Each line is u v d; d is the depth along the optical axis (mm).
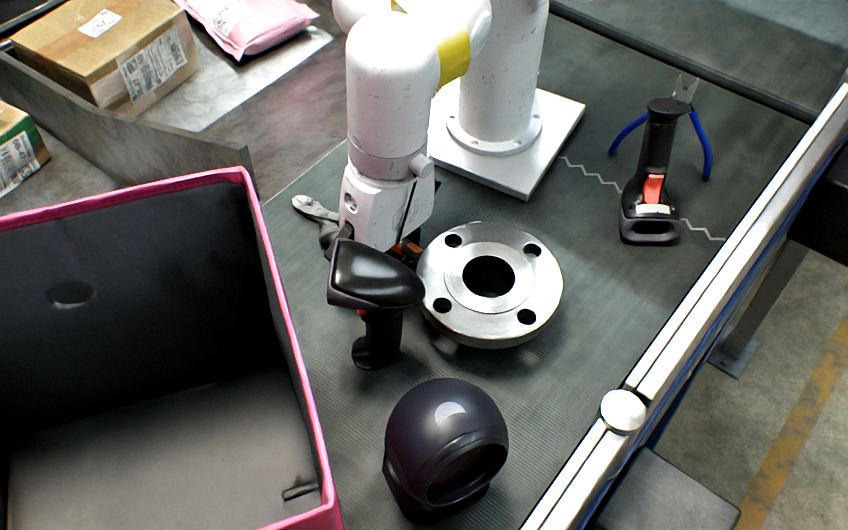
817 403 1659
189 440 719
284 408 738
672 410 1242
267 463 705
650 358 679
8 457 706
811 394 1672
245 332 712
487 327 739
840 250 1020
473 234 812
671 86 1060
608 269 863
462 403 598
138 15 1247
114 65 1188
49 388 673
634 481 721
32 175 1190
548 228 900
